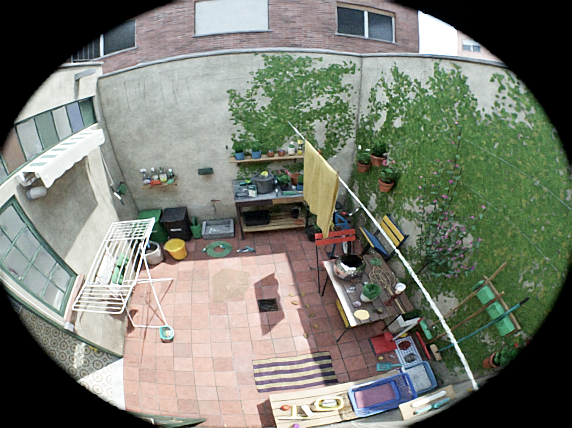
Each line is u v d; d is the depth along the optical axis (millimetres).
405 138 2027
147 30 3022
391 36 3885
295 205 3782
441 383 1440
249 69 2232
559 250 694
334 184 1614
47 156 1248
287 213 3781
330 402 1232
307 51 2111
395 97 1957
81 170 1933
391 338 2075
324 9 3233
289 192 3144
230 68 2186
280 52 2109
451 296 1636
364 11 3306
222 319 2430
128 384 1537
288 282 2895
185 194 3336
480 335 1205
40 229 1289
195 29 3351
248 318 2454
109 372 1611
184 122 2586
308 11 3273
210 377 1791
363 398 1254
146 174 2989
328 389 1390
